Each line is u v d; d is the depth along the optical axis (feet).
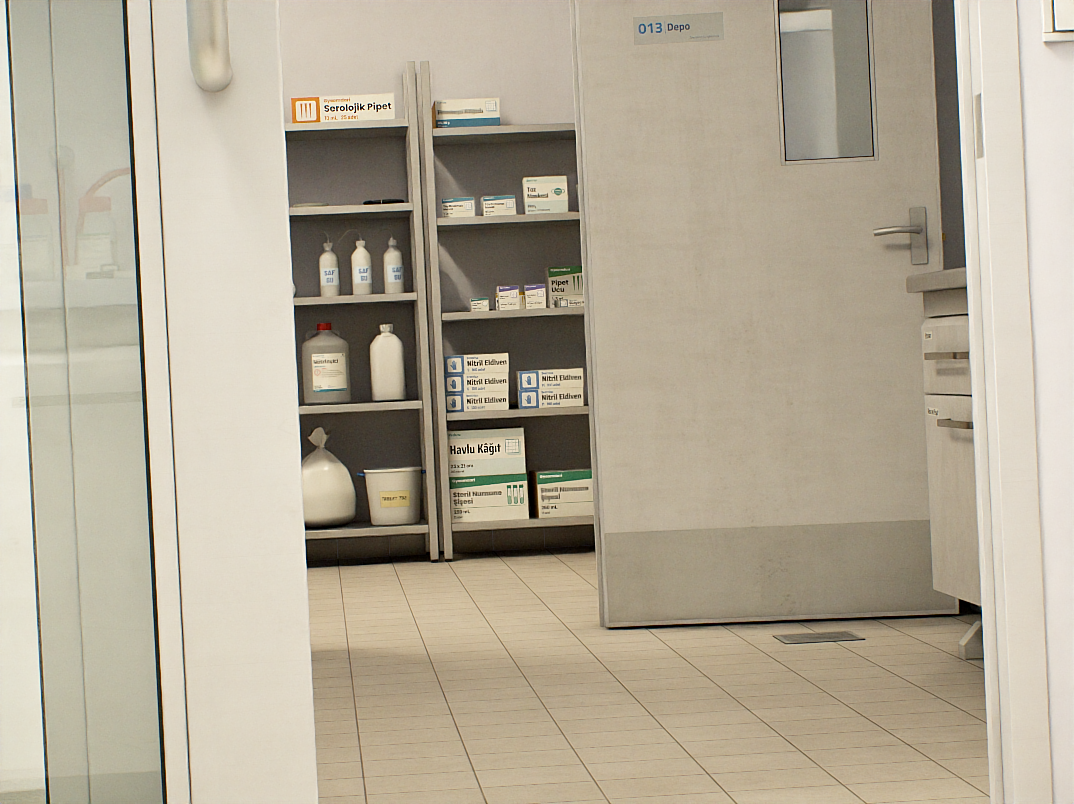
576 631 23.931
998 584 11.299
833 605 23.744
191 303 4.564
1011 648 11.206
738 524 23.810
